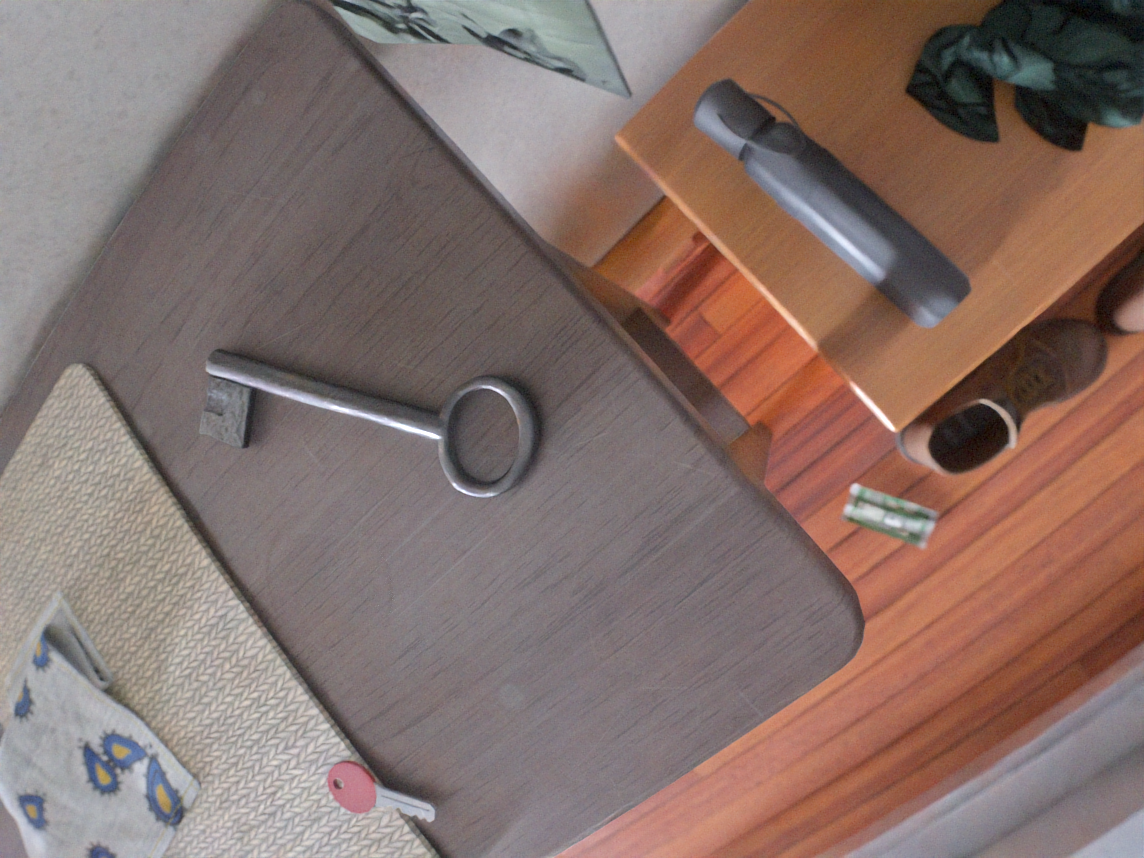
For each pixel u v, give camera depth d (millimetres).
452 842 265
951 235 497
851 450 961
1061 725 773
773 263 538
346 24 323
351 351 263
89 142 276
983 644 922
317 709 274
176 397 292
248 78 270
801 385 975
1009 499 902
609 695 240
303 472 273
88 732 313
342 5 175
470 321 247
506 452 246
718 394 774
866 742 979
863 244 474
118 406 304
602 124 586
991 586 915
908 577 948
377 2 168
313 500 273
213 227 280
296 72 263
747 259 543
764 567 221
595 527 238
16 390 357
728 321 1000
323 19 259
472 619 255
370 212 256
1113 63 412
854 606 215
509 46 176
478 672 255
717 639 227
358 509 266
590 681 242
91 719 311
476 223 243
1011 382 796
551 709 247
